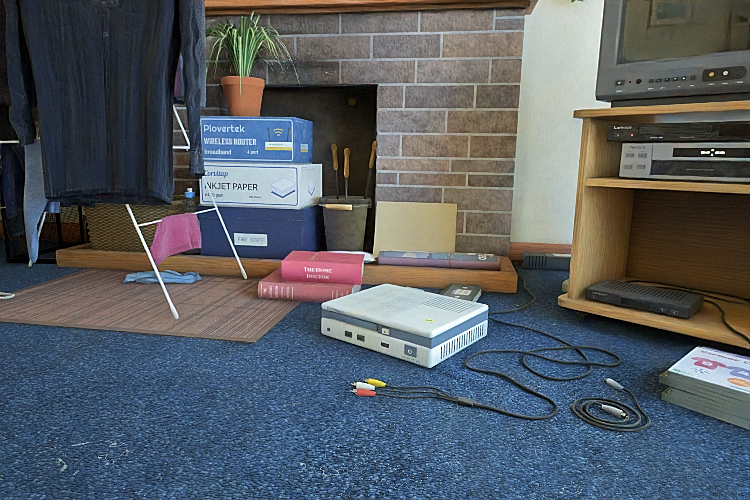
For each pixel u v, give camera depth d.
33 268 1.865
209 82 1.995
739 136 1.071
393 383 0.980
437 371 1.037
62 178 1.231
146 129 1.187
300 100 2.218
